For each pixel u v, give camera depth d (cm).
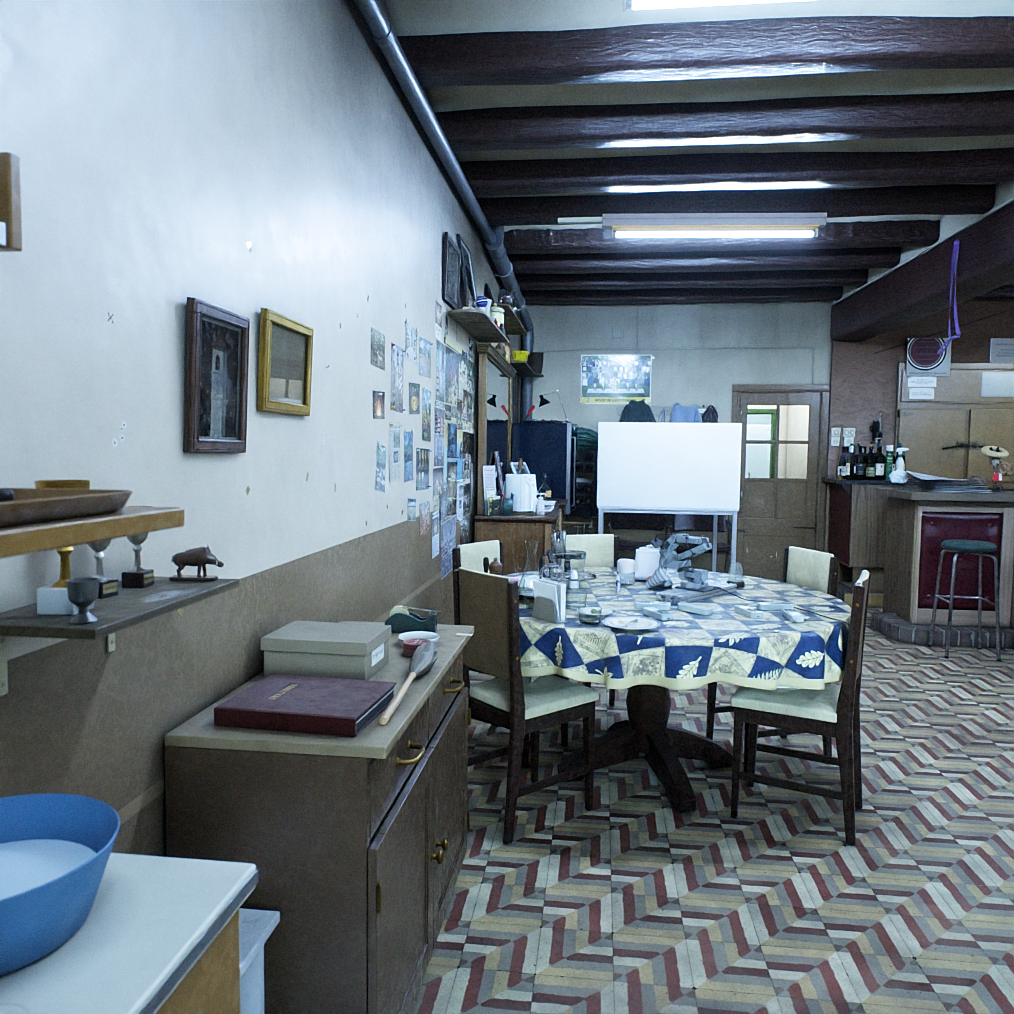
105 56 126.4
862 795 307.1
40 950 73.2
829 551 746.6
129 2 132.4
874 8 276.5
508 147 369.7
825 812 292.1
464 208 450.6
